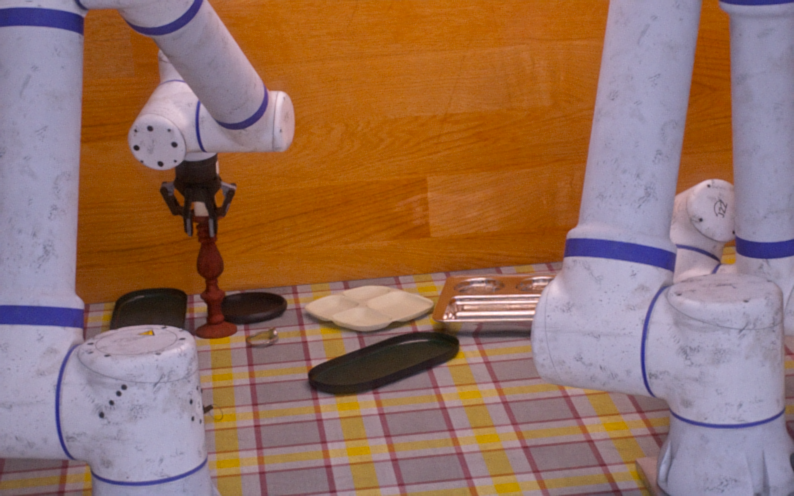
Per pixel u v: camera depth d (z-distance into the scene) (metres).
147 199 3.895
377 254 3.971
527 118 3.927
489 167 3.946
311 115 3.883
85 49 3.805
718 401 2.768
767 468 2.789
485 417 3.223
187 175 3.526
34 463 3.155
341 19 3.838
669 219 2.900
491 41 3.878
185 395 2.711
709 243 3.109
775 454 2.801
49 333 2.747
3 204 2.766
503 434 3.148
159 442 2.700
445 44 3.871
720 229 3.095
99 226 3.900
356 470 3.046
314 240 3.950
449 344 3.559
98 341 2.749
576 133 3.945
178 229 3.917
